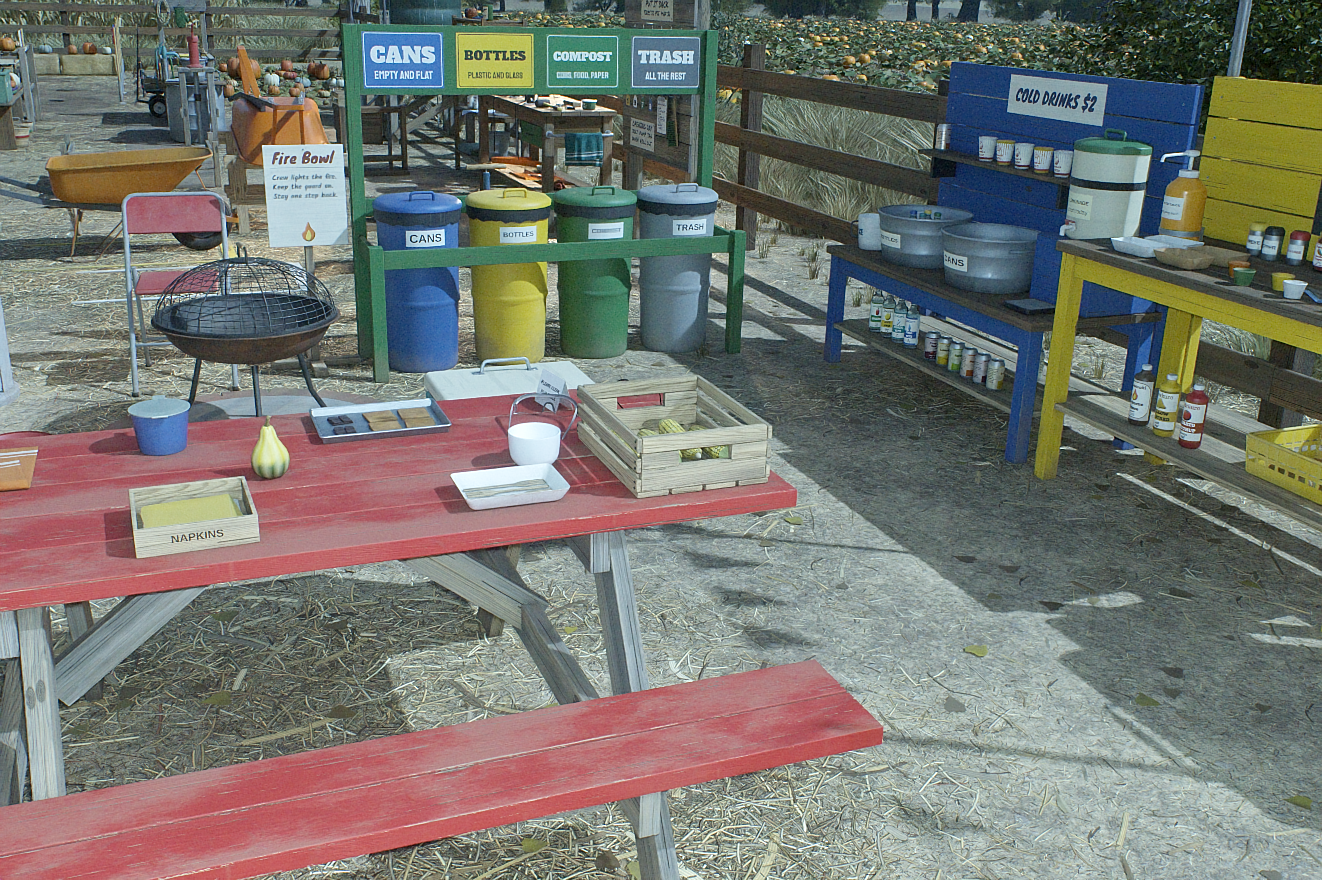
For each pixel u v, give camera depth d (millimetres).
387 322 5720
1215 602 3747
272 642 3366
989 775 2876
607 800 2057
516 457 2493
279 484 2402
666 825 2302
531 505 2338
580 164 9003
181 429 2536
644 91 6071
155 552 2085
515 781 2046
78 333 6231
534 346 5914
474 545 2233
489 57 5750
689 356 6137
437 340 5712
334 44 35701
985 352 5593
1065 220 4754
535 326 5884
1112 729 3074
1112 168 4621
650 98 8156
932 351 5406
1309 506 3687
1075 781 2863
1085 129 5108
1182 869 2581
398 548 2181
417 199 5541
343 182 5580
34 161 11955
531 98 9289
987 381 5038
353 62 5523
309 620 3488
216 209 5535
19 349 5936
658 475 2381
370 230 7485
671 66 6080
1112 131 4716
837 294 5985
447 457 2565
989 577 3868
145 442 2516
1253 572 3955
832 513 4315
